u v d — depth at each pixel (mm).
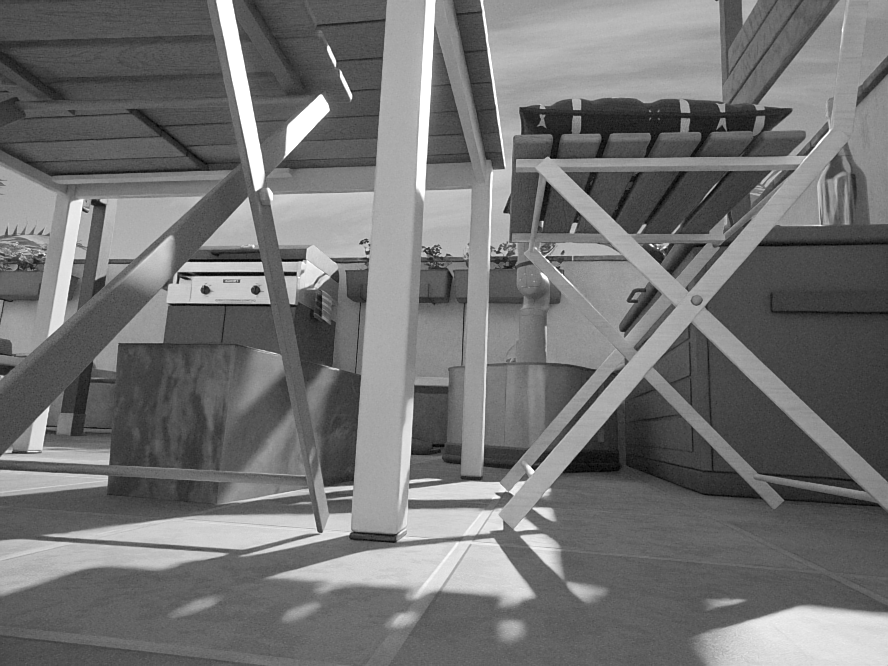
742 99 961
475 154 1191
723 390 1142
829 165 1271
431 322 3272
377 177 579
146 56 567
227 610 313
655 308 1023
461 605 340
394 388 537
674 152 706
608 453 1734
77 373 263
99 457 1382
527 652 272
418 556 463
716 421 1134
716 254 1192
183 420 725
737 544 591
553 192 837
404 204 569
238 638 274
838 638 316
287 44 538
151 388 745
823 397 1110
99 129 1244
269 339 2675
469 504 804
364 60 1001
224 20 341
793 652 291
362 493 524
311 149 1331
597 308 3126
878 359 1106
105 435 2855
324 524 544
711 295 634
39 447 1438
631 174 769
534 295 1905
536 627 308
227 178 398
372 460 528
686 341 1248
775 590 412
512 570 431
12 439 231
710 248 1032
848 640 314
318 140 1293
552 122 725
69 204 1518
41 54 573
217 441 708
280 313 430
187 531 525
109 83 617
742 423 1126
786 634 318
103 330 279
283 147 486
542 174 703
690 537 619
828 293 1131
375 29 921
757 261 1176
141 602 321
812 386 1117
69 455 1408
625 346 994
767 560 517
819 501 1081
